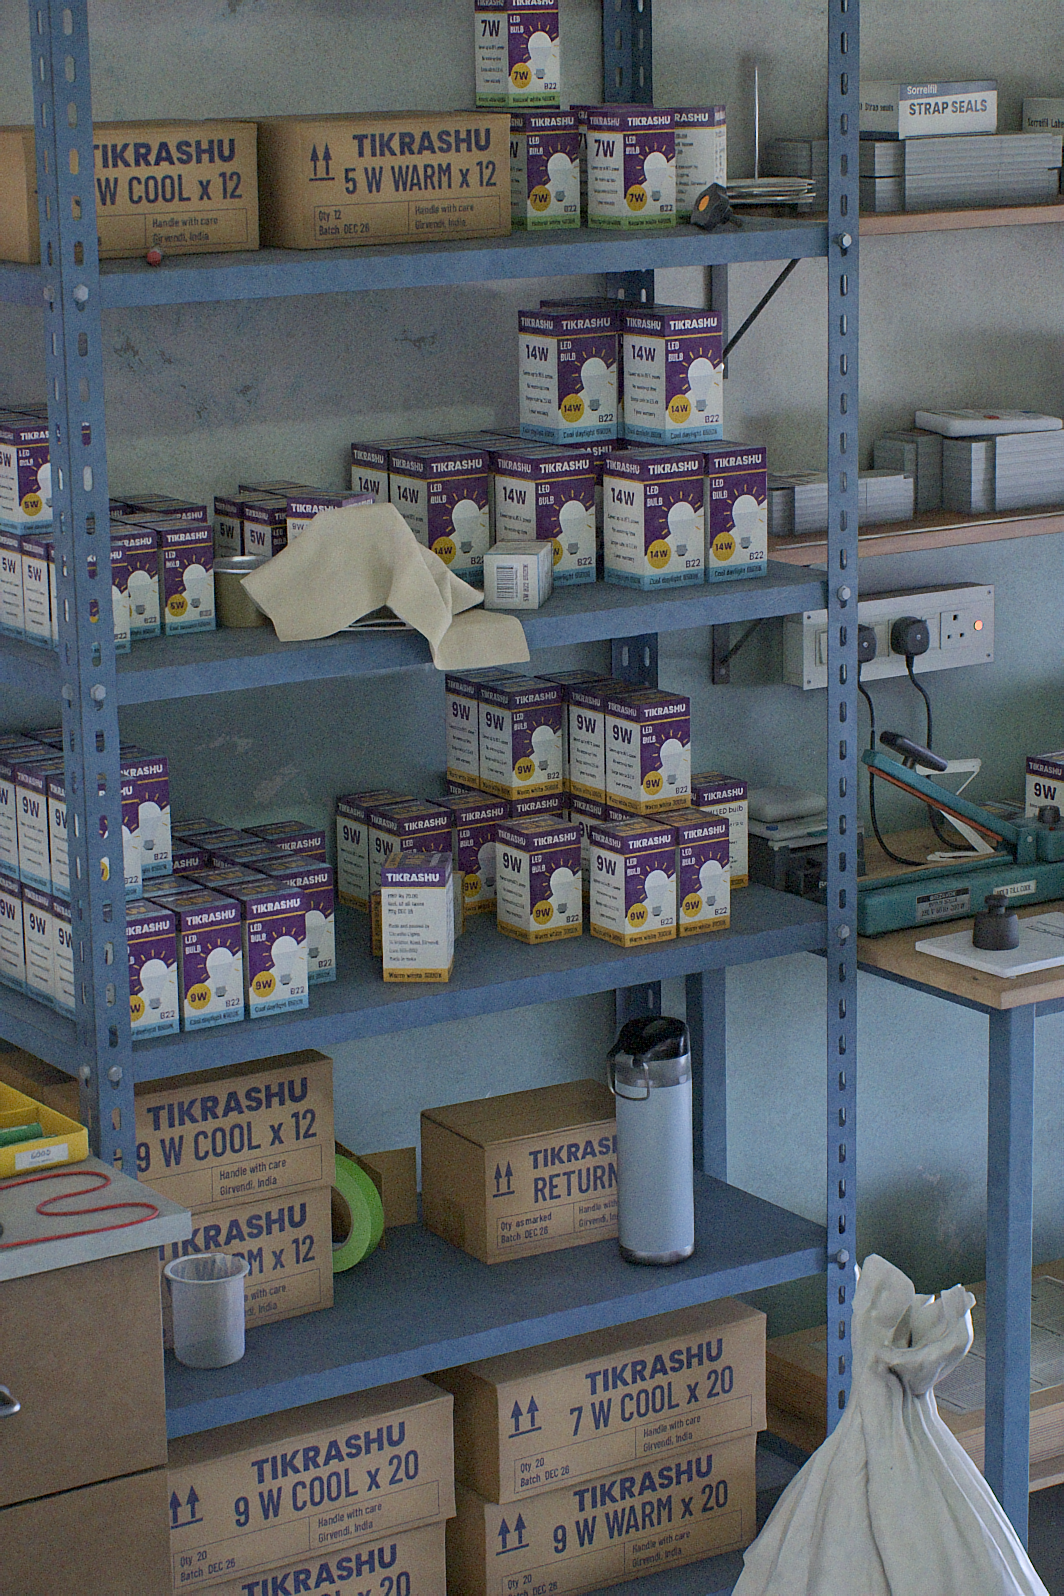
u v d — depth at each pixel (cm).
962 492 420.8
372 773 399.8
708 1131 426.2
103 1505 325.7
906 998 447.4
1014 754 450.0
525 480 374.1
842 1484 350.4
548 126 369.5
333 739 396.3
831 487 375.3
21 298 332.2
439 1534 381.2
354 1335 370.0
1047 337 441.1
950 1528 345.5
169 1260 365.1
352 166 351.7
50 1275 318.6
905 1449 348.3
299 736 393.9
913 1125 451.7
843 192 369.5
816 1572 350.4
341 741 396.9
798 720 430.7
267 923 352.0
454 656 352.5
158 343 376.4
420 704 401.6
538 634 359.2
